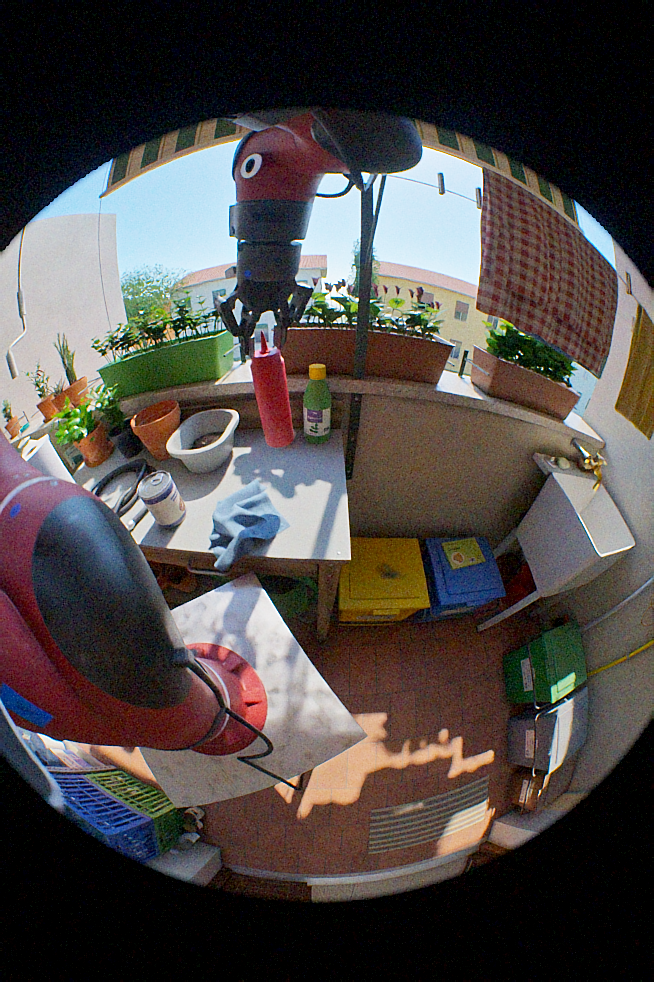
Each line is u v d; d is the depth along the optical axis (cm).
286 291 22.9
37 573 6.7
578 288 10.8
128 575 10.8
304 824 39.1
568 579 51.7
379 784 54.9
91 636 7.7
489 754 53.2
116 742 7.6
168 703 10.5
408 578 88.3
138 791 31.5
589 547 42.8
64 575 7.7
